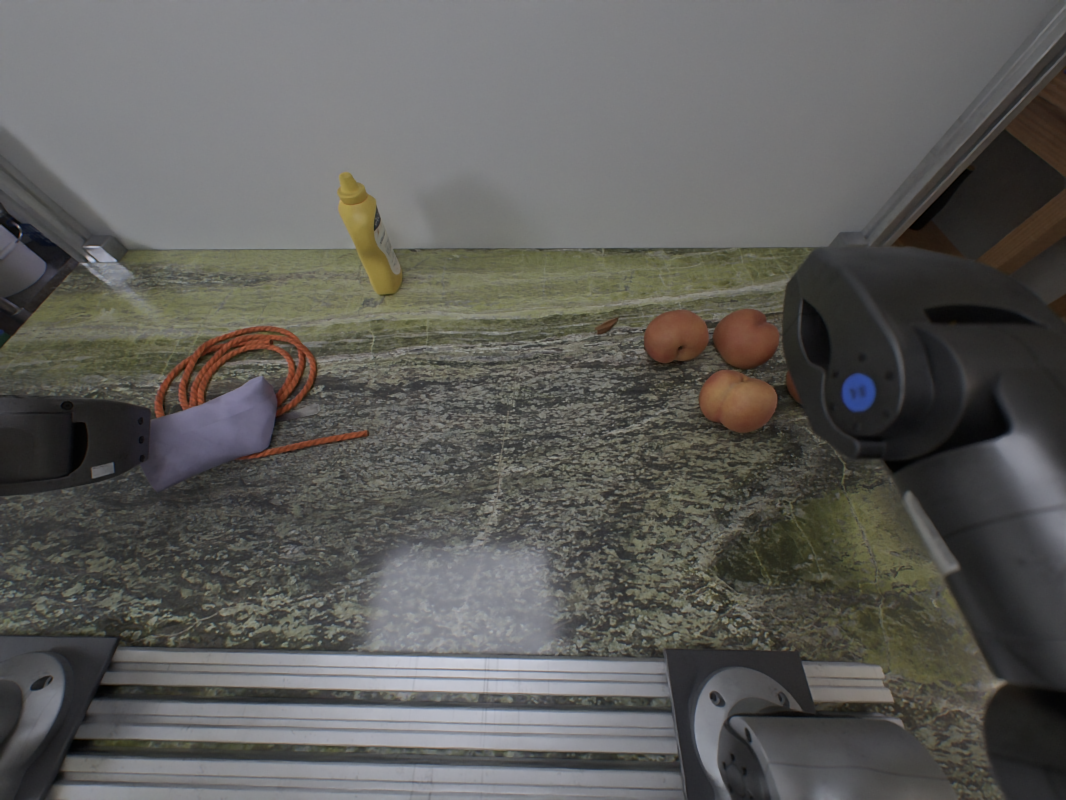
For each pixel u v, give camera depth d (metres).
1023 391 0.142
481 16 0.454
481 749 0.340
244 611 0.425
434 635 0.410
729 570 0.438
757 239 0.712
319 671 0.375
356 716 0.352
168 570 0.448
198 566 0.450
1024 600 0.127
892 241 0.667
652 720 0.347
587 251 0.730
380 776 0.331
